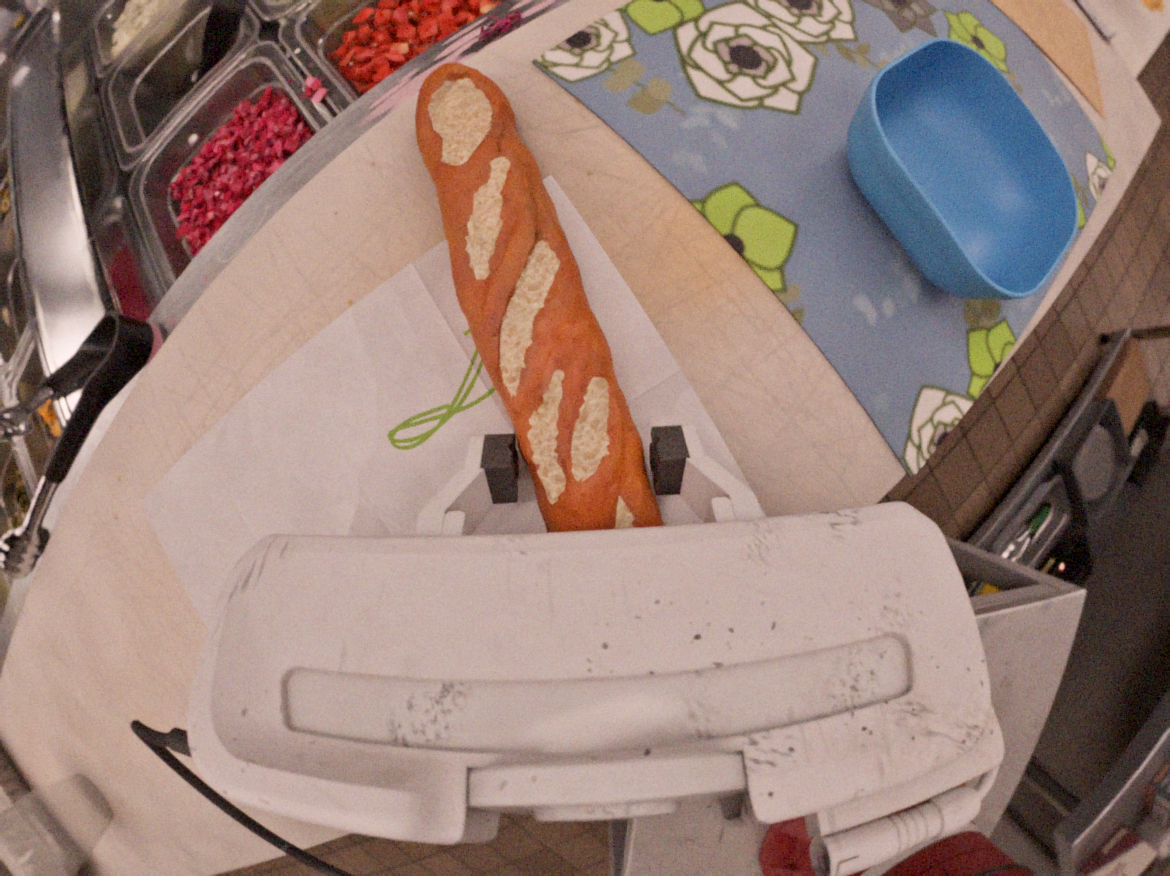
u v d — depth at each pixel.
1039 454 0.987
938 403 0.168
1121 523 0.948
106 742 0.192
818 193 0.165
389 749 0.078
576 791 0.064
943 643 0.087
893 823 0.069
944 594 0.096
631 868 0.295
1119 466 0.895
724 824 0.089
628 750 0.079
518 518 0.175
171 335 0.176
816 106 0.163
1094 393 0.934
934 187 0.158
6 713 0.200
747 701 0.087
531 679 0.091
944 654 0.085
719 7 0.162
